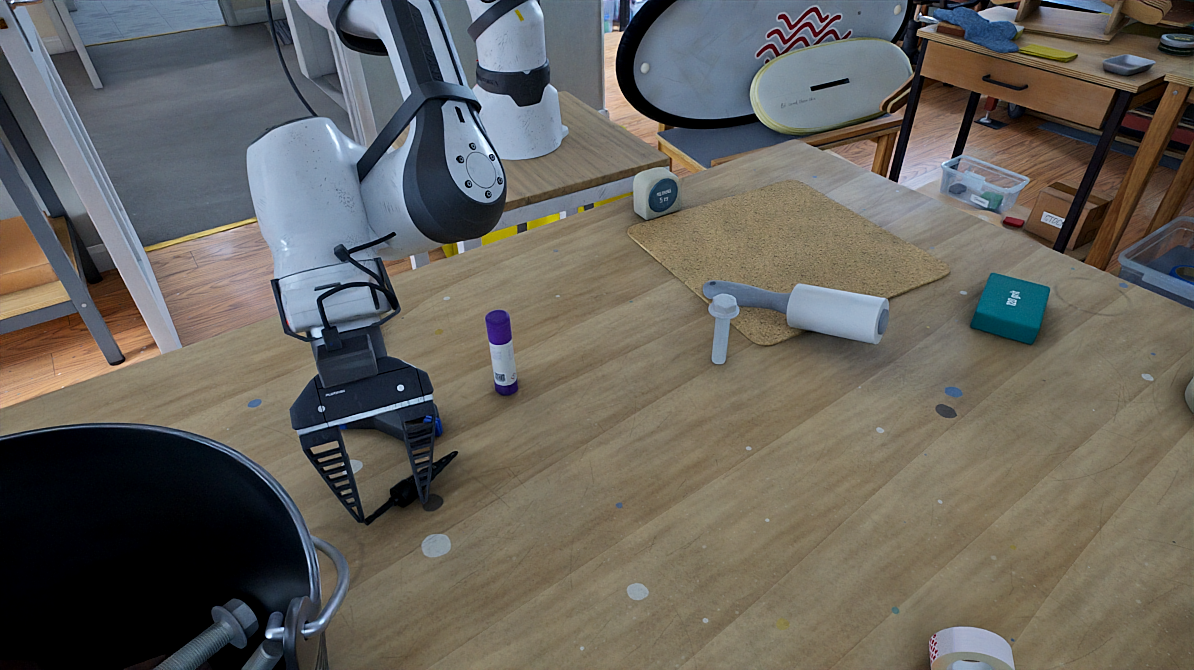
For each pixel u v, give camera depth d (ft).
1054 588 1.961
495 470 2.314
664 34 7.714
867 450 2.357
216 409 2.558
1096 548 2.058
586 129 4.349
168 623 1.689
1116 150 10.643
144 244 9.015
